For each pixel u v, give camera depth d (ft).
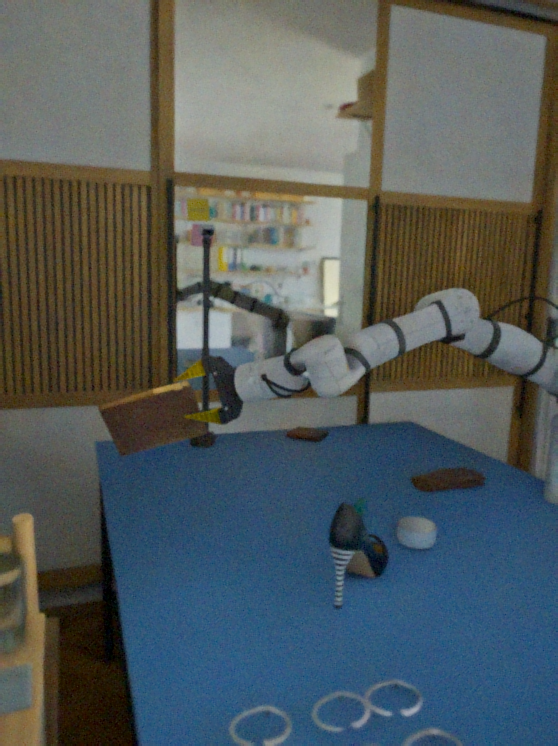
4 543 2.823
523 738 2.186
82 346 6.533
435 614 2.980
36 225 6.182
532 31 7.741
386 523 4.070
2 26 5.782
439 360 8.100
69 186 6.226
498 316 8.335
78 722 5.279
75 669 5.978
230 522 4.016
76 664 6.054
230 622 2.864
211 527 3.929
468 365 8.295
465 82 7.561
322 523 4.041
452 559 3.572
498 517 4.226
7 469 6.468
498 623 2.917
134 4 6.139
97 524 6.901
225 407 3.682
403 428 6.664
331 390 3.266
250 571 3.361
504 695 2.411
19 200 6.064
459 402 8.347
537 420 8.602
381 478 4.981
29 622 2.597
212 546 3.656
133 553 3.537
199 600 3.049
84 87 6.109
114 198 6.394
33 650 2.407
